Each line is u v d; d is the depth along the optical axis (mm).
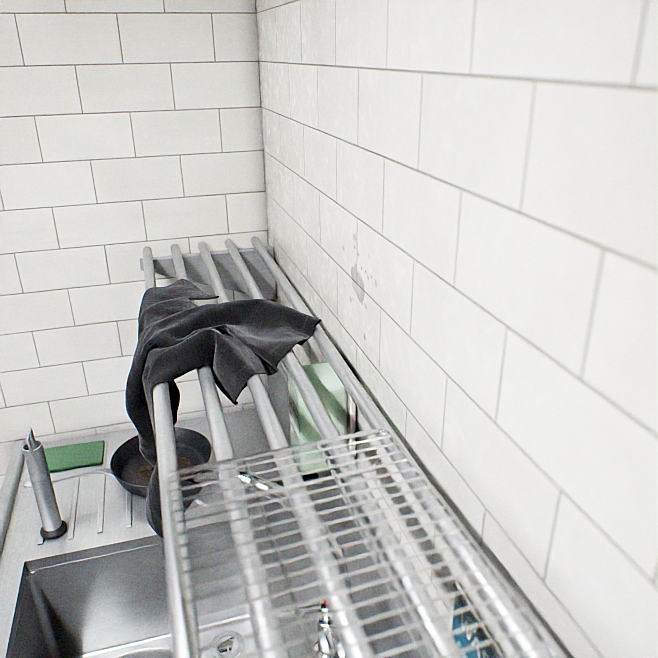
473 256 577
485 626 652
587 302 430
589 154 409
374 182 801
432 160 633
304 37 1028
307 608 1000
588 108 404
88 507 1396
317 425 774
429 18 599
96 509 1389
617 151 385
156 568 1350
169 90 1386
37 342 1523
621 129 379
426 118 634
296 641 458
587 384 442
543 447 506
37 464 1234
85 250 1470
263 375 1743
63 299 1500
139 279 1535
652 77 351
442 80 590
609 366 417
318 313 1178
